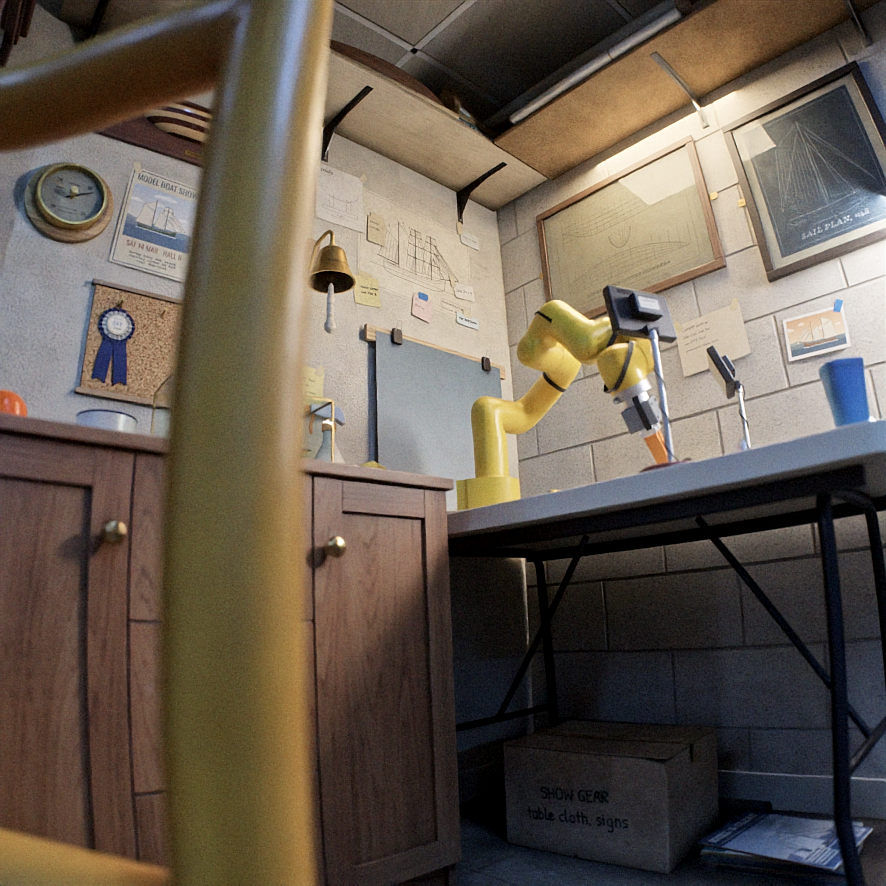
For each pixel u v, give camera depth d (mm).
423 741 1050
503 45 1958
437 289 1977
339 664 969
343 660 976
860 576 1223
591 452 1846
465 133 1852
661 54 1511
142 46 417
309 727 907
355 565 1042
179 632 290
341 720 947
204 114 1433
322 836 875
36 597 699
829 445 757
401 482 1122
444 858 1007
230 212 344
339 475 1038
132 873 299
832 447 753
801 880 887
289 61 382
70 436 756
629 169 1831
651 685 1577
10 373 1089
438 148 1919
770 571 1388
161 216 1379
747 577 1112
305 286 370
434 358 1863
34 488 727
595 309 1875
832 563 817
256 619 297
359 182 1846
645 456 1702
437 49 1970
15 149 486
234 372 321
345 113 1718
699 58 1513
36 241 1163
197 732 276
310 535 988
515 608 1905
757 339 1488
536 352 1358
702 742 1203
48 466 738
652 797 1071
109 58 423
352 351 1695
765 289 1483
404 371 1770
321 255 1507
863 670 1180
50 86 436
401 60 2012
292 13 394
